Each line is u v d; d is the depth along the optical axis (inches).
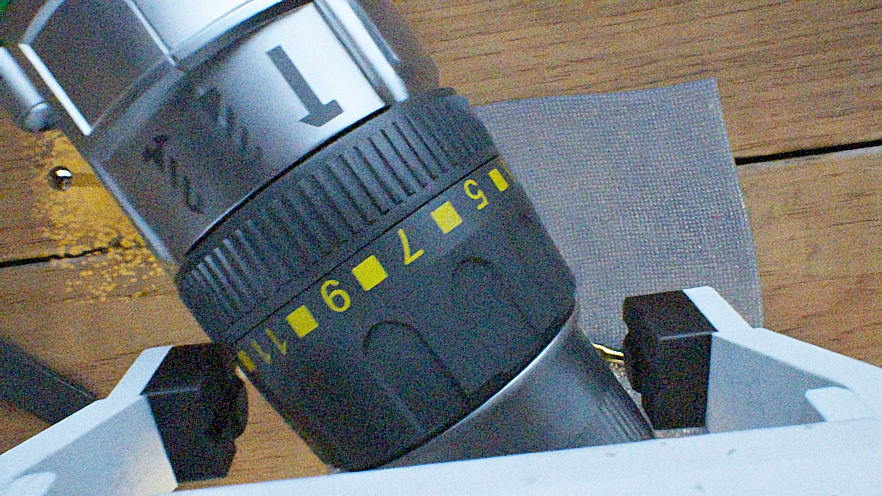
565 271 3.86
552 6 11.59
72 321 12.54
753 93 11.53
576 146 11.74
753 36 11.45
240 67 3.12
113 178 3.63
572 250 11.90
